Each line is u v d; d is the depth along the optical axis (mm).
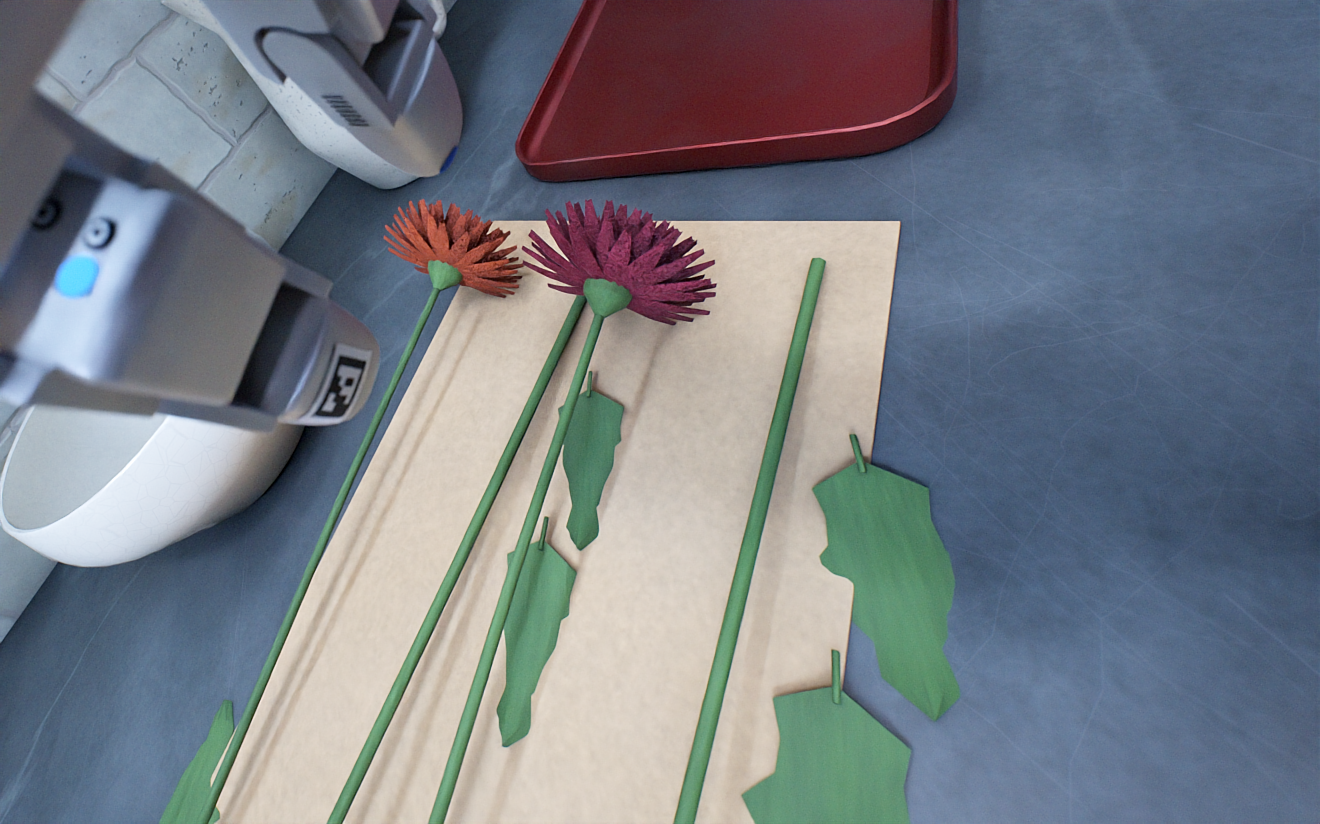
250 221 489
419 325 283
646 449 220
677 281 220
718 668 157
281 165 507
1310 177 164
